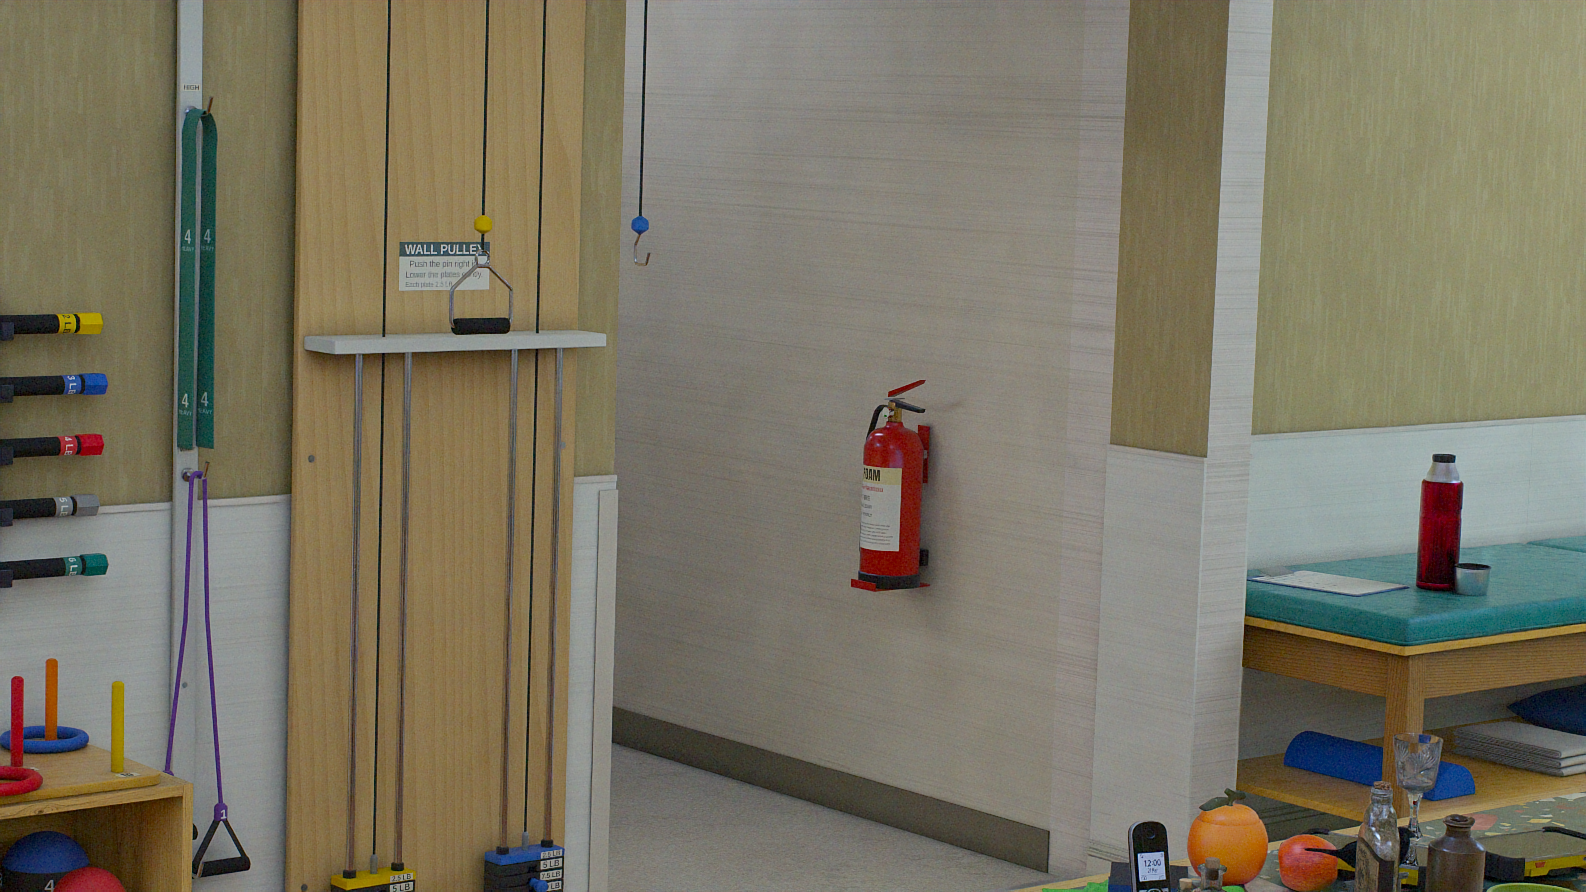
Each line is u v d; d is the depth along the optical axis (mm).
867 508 7416
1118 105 6962
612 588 6151
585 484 6085
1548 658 7037
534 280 5907
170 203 5448
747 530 8065
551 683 5949
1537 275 7974
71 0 5288
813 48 7769
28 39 5245
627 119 8383
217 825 5578
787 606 7952
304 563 5648
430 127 5721
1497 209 7839
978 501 7378
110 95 5353
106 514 5425
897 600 7621
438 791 5893
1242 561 6915
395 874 5742
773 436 7964
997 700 7360
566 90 5907
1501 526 7978
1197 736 6881
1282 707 7503
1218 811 4073
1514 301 7924
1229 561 6887
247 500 5599
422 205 5728
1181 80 6811
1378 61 7483
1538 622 6951
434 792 5887
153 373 5463
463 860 5947
